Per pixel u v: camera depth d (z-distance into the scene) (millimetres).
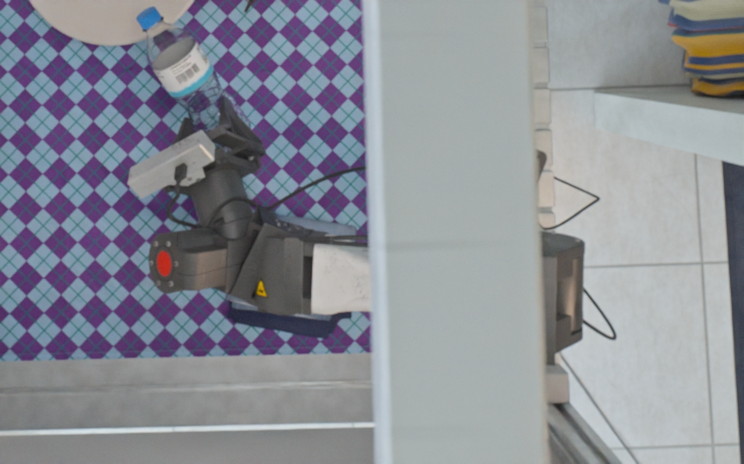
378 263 187
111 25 1180
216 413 1170
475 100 187
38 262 1179
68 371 1172
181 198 1184
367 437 1137
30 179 1185
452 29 188
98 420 1169
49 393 1172
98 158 1186
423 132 187
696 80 1890
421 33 188
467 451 183
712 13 1694
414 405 184
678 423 2007
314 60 1193
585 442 1045
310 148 1187
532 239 186
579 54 2051
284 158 1186
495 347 184
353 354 1174
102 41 1167
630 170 2037
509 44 188
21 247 1180
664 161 2038
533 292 185
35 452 1115
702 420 2007
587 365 2013
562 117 2043
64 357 1172
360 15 1197
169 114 1189
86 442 1140
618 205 2033
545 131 1190
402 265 185
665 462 2002
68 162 1186
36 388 1183
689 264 2026
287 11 1197
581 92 2046
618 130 1907
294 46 1194
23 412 1169
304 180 1185
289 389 1171
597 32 2053
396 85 187
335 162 1186
